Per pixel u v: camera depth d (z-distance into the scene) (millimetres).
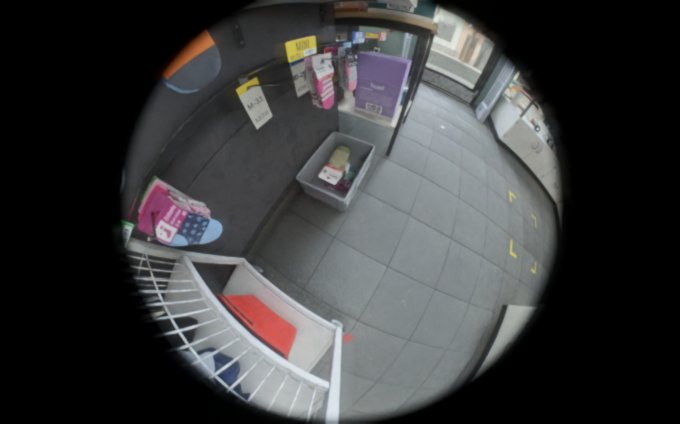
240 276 466
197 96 155
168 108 111
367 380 373
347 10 238
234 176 363
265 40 187
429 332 467
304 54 128
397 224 698
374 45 1315
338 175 666
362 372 399
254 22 126
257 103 272
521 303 390
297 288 584
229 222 413
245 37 145
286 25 188
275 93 334
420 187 780
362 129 976
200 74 83
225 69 169
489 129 1119
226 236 419
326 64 278
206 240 218
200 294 193
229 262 421
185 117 156
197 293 191
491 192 764
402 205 738
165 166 144
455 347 397
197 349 125
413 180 799
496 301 462
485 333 387
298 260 636
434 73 1275
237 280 458
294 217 721
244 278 464
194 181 244
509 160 924
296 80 326
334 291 580
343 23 297
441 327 469
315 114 562
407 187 781
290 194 714
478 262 585
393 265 619
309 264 629
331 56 332
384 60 422
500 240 619
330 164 691
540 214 654
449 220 696
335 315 535
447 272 585
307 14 193
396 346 454
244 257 567
